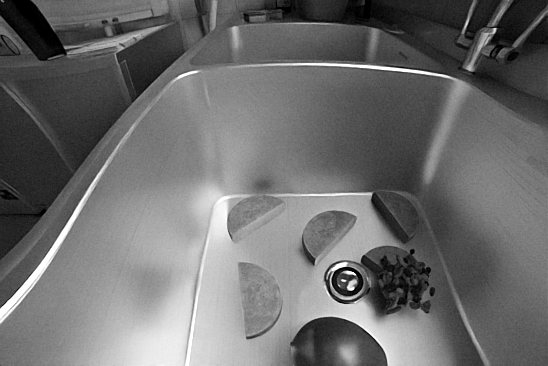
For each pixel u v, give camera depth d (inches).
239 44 30.80
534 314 9.93
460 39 15.85
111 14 39.72
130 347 8.55
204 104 17.30
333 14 31.02
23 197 46.28
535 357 9.99
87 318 6.67
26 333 4.98
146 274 10.92
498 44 13.02
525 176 10.40
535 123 10.04
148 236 11.55
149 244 11.57
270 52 31.69
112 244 8.66
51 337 5.48
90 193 7.63
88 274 7.07
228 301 16.43
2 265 5.39
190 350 13.83
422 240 19.03
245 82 16.30
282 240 19.96
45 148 36.32
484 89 13.40
